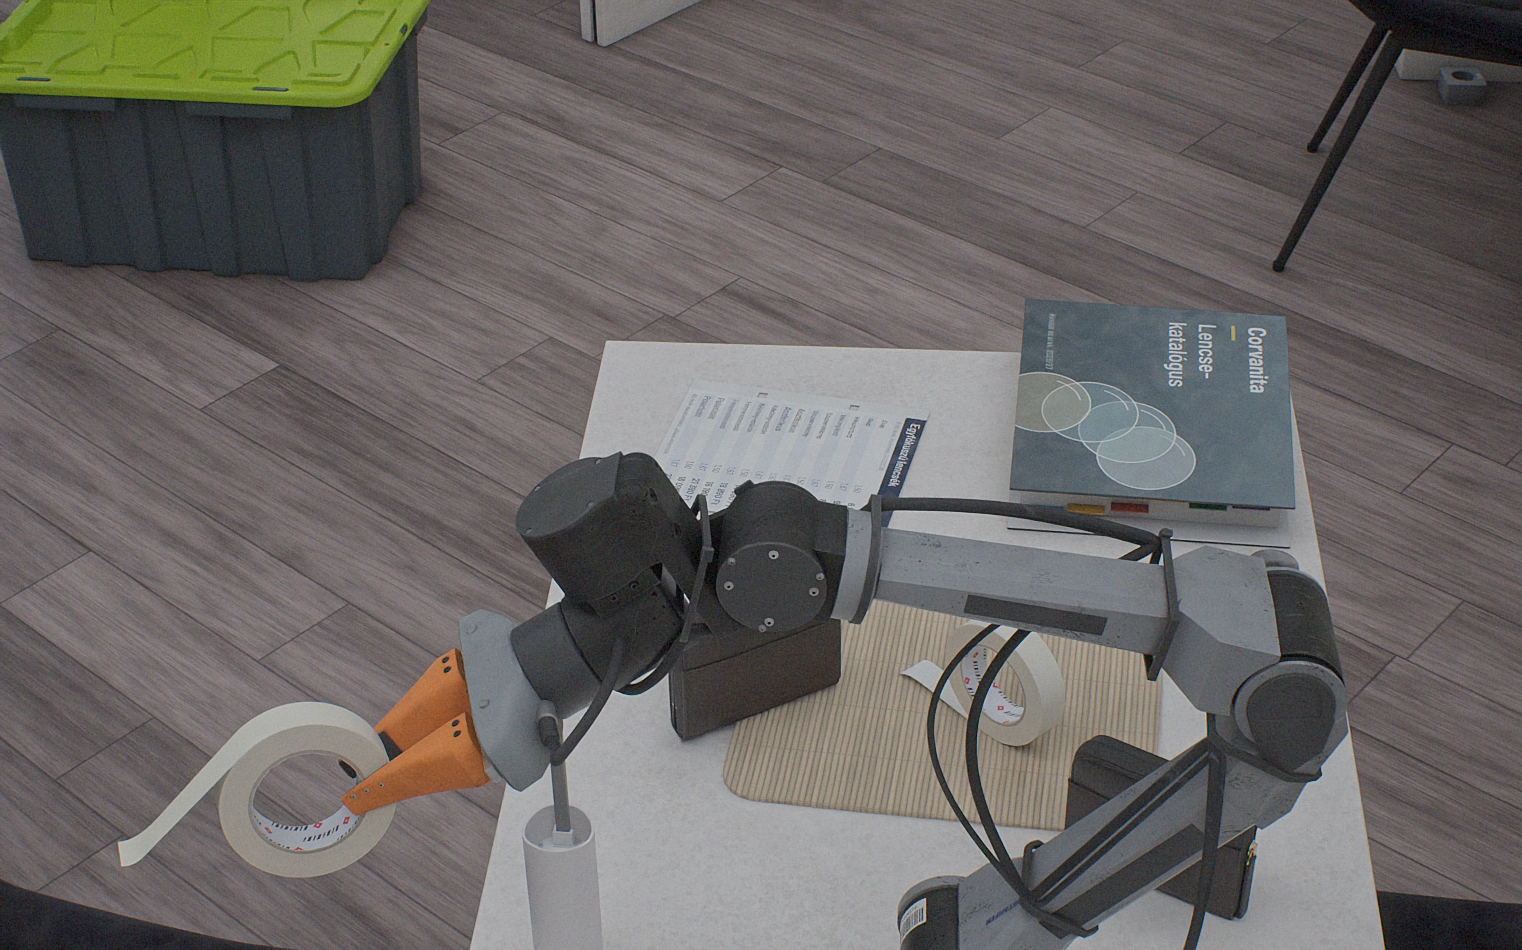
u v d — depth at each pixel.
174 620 3.106
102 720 2.951
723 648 1.730
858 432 2.082
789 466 2.044
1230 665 1.234
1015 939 1.368
